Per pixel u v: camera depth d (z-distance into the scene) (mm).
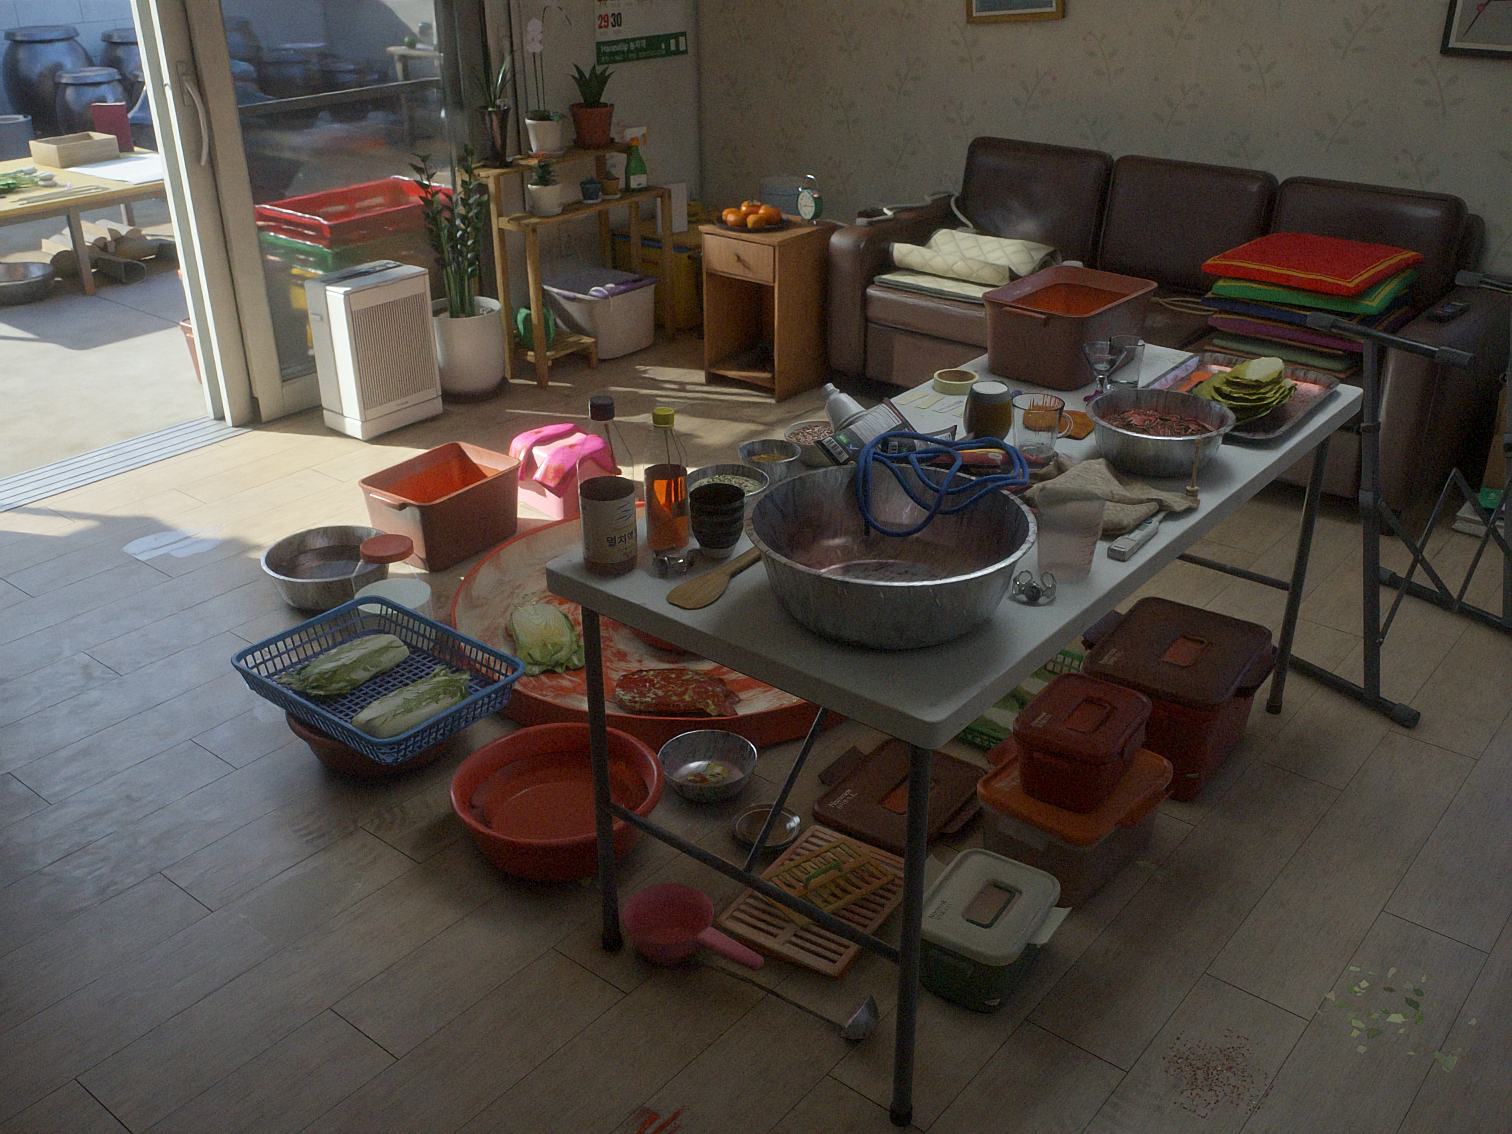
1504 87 4034
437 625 3099
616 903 2429
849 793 2836
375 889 2614
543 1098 2174
